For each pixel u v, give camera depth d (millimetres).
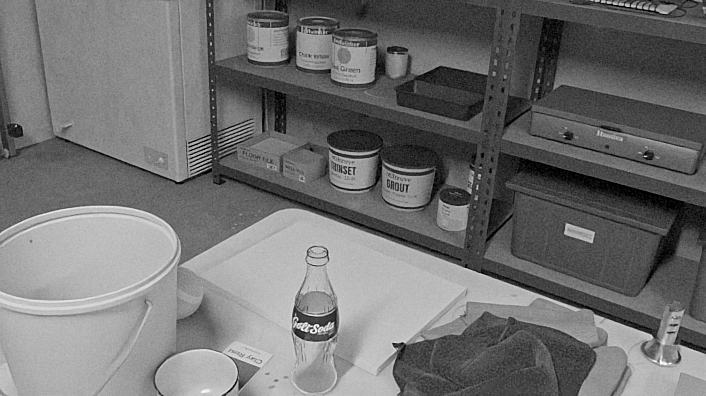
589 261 2168
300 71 2666
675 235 2407
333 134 2751
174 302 712
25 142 3209
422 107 2313
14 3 2969
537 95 2449
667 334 828
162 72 2691
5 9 2942
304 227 1077
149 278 642
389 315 877
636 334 888
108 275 797
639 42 2256
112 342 641
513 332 798
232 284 922
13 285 722
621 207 2078
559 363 758
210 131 2948
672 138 1924
